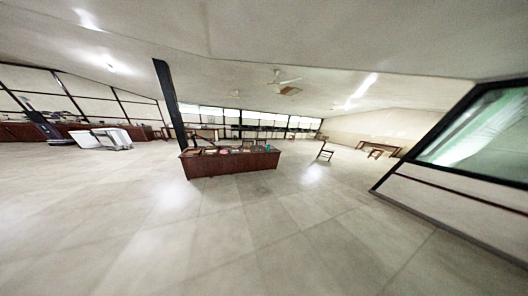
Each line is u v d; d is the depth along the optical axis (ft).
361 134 19.531
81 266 2.687
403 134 15.071
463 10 2.190
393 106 14.445
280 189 6.352
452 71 3.597
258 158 7.488
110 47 5.571
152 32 4.552
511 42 2.518
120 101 12.830
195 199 5.105
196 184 6.221
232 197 5.417
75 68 7.427
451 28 2.511
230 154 6.413
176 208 4.541
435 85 4.773
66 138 11.029
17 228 3.388
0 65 9.287
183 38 4.769
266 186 6.539
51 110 11.467
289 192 6.142
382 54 3.557
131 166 7.668
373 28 2.869
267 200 5.395
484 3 2.042
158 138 15.620
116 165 7.648
